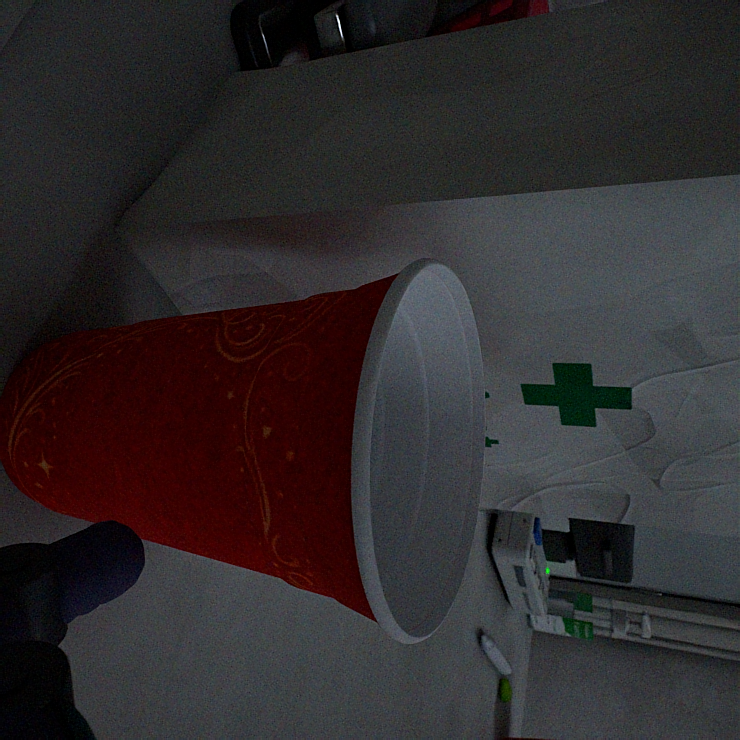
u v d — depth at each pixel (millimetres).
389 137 186
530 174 149
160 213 193
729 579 1842
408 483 171
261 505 117
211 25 234
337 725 344
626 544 663
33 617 86
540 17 199
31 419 151
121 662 201
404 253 173
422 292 150
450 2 468
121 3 195
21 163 165
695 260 150
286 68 236
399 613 136
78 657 185
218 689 247
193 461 125
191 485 126
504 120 173
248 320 136
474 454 171
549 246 157
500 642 728
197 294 214
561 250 157
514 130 168
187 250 195
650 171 136
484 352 197
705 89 154
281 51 261
